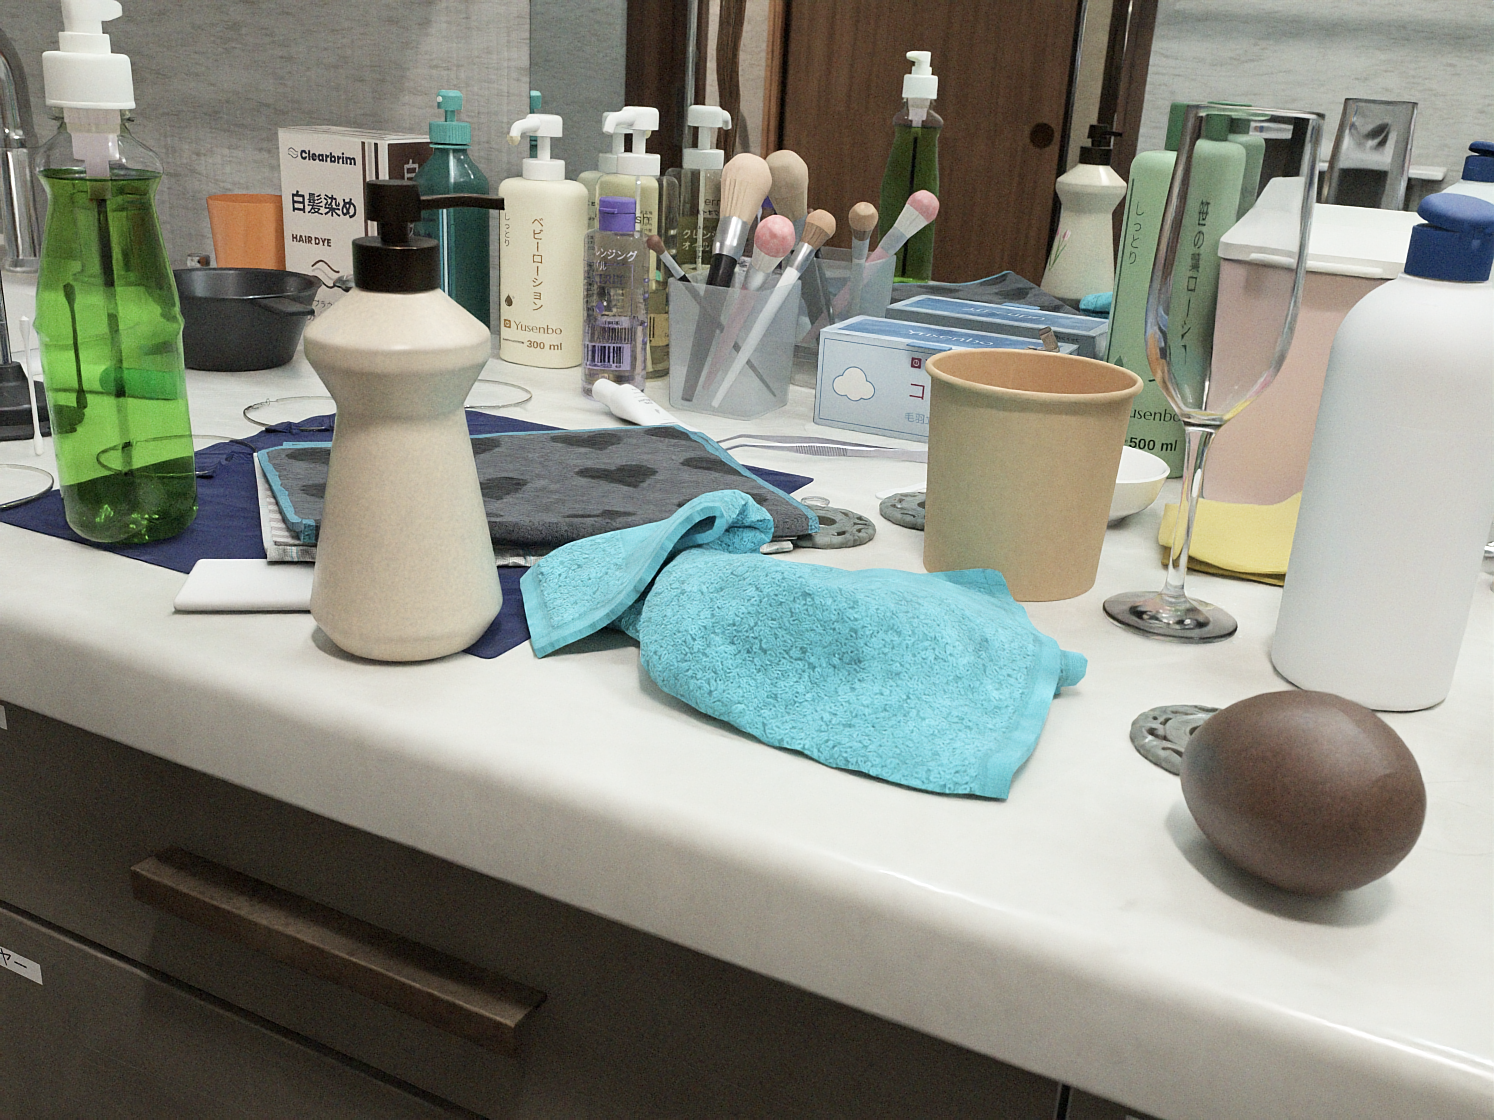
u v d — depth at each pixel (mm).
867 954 426
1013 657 516
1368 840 387
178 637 554
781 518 682
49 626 569
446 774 487
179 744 549
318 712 511
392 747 496
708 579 524
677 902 455
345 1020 602
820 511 733
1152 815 463
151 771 615
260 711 522
